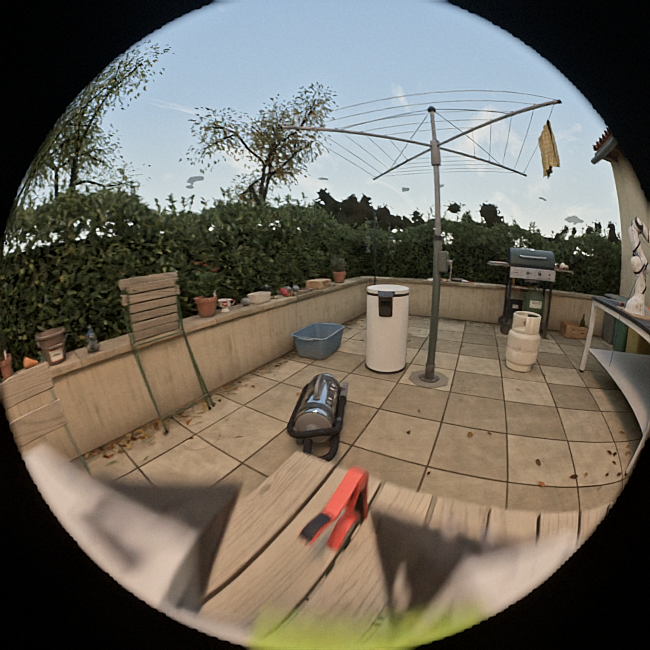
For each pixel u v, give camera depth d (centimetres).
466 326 349.9
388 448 133.7
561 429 123.6
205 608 12.5
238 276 269.3
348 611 14.2
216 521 5.4
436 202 175.0
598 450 94.2
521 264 281.2
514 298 337.8
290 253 331.7
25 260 91.9
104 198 147.4
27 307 102.5
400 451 130.6
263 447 136.1
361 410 171.1
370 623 12.6
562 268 267.5
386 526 7.8
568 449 105.7
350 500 21.8
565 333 281.4
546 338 282.6
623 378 119.7
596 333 278.4
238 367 218.7
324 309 331.2
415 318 398.4
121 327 175.4
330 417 128.6
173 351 164.7
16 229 80.0
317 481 30.8
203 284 187.5
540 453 110.1
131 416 137.9
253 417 163.7
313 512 26.0
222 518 6.2
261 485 29.9
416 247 432.4
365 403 178.9
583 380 173.4
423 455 125.8
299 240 348.8
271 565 19.1
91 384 115.3
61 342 101.1
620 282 266.6
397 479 111.7
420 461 121.7
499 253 380.3
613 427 105.4
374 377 216.8
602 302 152.1
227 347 206.7
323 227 385.2
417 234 426.3
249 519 24.6
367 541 22.0
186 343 165.2
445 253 178.5
